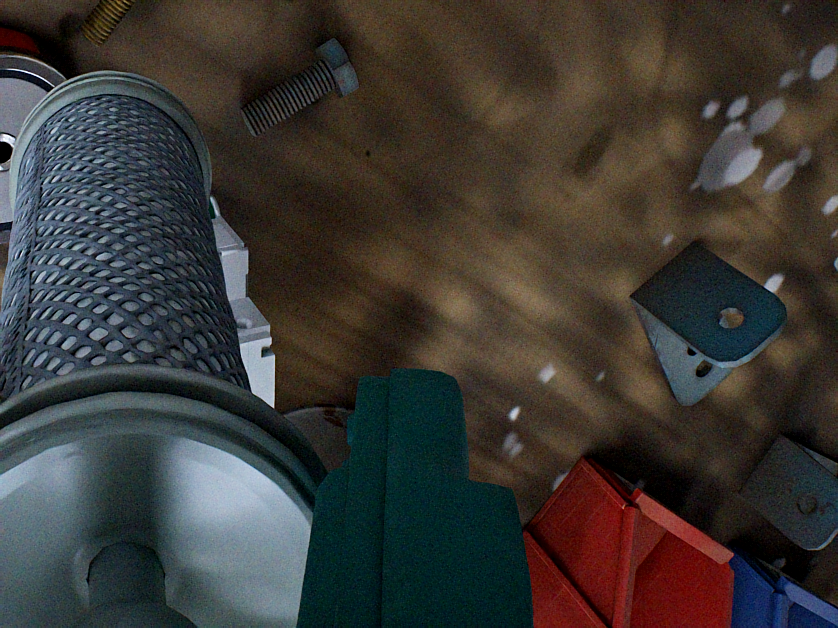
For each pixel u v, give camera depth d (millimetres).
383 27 381
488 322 459
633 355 502
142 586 107
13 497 102
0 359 138
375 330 439
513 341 470
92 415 100
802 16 451
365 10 376
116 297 134
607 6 412
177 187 184
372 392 103
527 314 466
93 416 100
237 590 112
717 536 589
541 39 408
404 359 451
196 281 148
